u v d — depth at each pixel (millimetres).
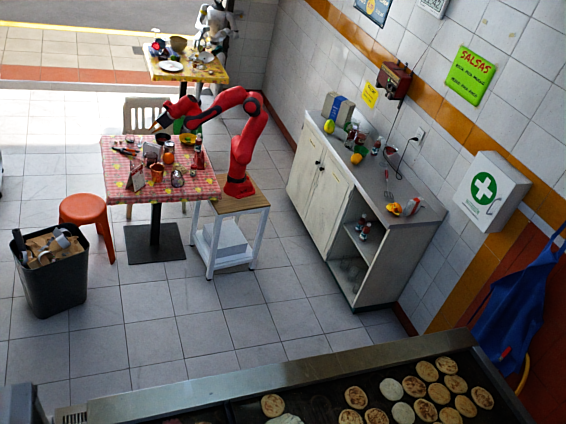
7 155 4072
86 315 3008
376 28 3562
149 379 2761
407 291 3399
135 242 3572
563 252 2203
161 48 4613
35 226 3505
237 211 3093
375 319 3469
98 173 4131
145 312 3114
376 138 3618
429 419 1906
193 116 2854
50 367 2698
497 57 2555
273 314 3315
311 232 3872
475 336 2761
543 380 2407
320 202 3688
